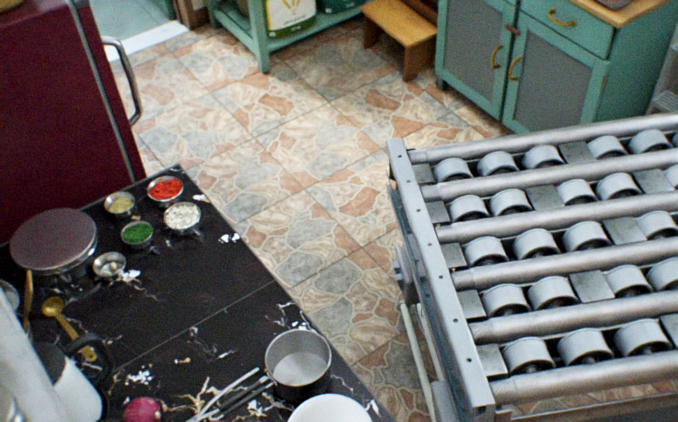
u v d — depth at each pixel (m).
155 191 2.045
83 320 1.806
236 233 1.976
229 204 3.115
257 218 3.058
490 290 1.831
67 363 1.490
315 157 3.290
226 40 3.891
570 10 2.655
